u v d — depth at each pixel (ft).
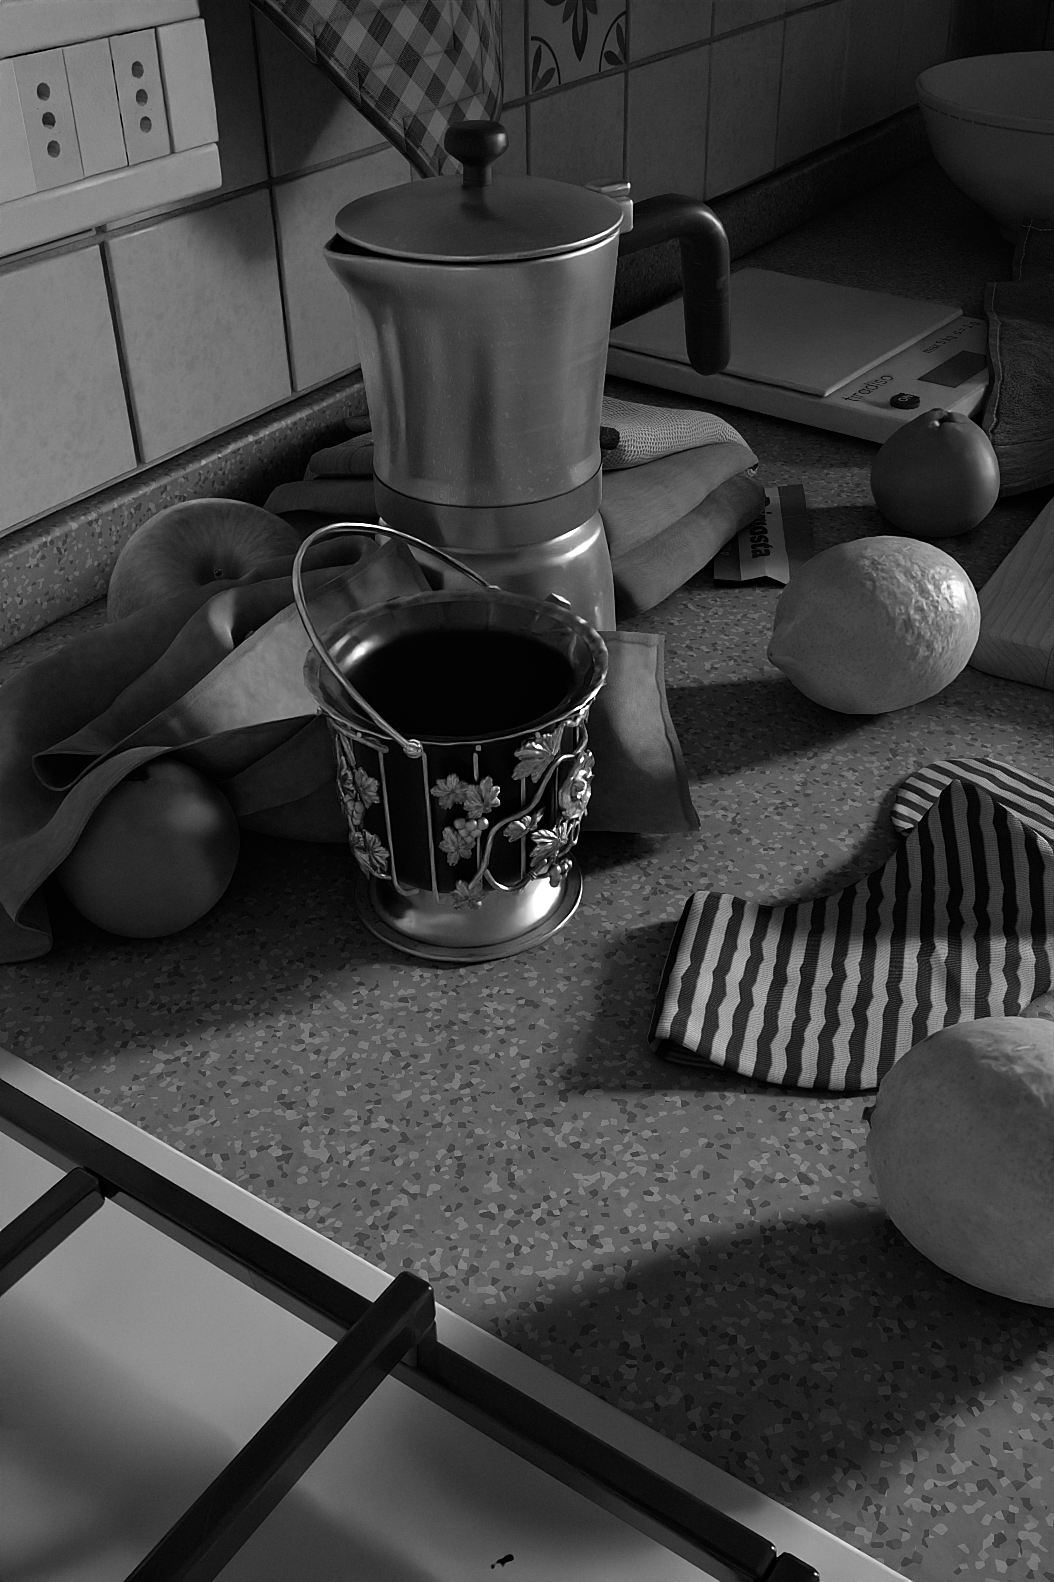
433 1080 1.432
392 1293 1.052
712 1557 0.967
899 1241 1.272
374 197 1.701
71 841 1.517
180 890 1.535
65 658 1.709
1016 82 3.774
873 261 3.490
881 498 2.319
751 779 1.822
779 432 2.685
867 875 1.656
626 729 1.658
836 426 2.633
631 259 3.134
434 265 1.575
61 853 1.517
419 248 1.575
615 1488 1.001
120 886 1.521
